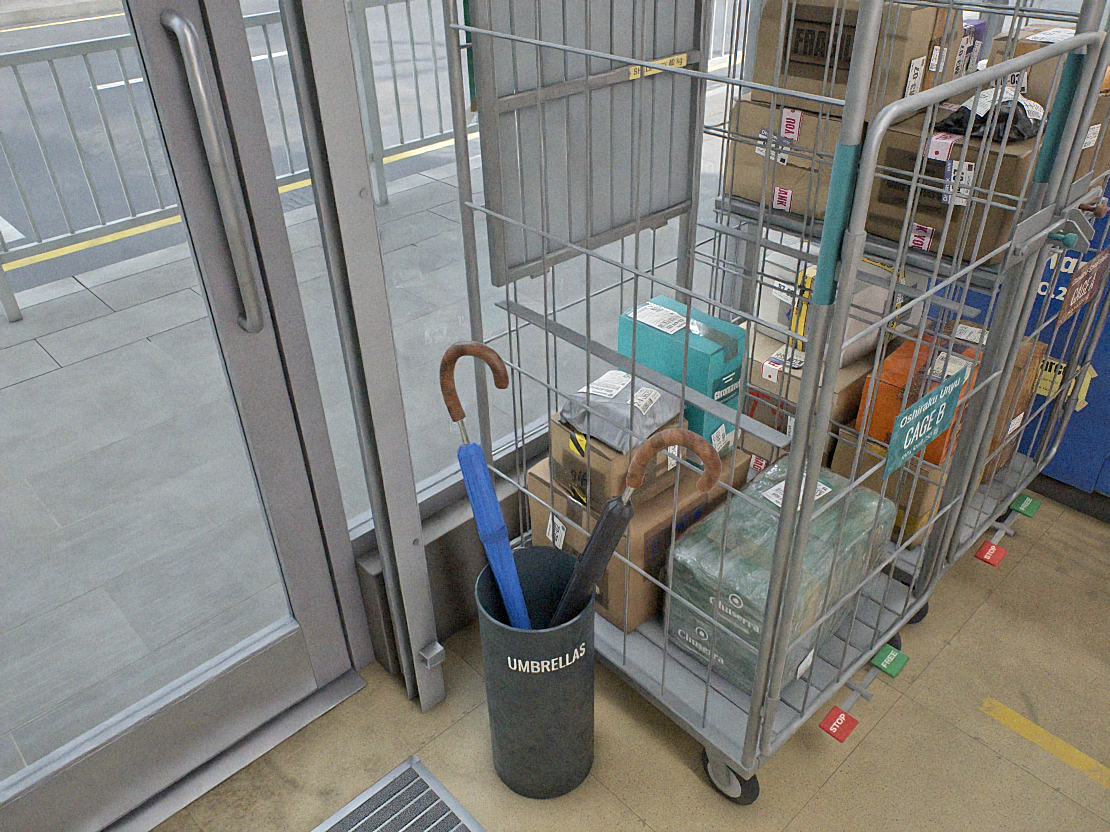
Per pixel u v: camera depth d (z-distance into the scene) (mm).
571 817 1621
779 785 1664
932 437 1341
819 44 1583
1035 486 2351
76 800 1543
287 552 1652
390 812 1633
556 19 1394
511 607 1519
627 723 1787
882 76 1528
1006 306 1417
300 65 1141
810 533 1597
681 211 1771
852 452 1909
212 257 1320
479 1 1271
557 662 1445
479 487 1444
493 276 1511
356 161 1199
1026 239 1267
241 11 1201
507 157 1436
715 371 1614
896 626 1672
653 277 1184
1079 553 2162
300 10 1112
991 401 1487
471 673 1904
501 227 1467
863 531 1612
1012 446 2100
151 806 1657
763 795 1648
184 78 1191
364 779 1697
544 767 1595
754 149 1768
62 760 1505
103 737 1542
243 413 1468
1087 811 1604
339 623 1826
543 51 1402
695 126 1704
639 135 1109
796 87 1650
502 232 1411
